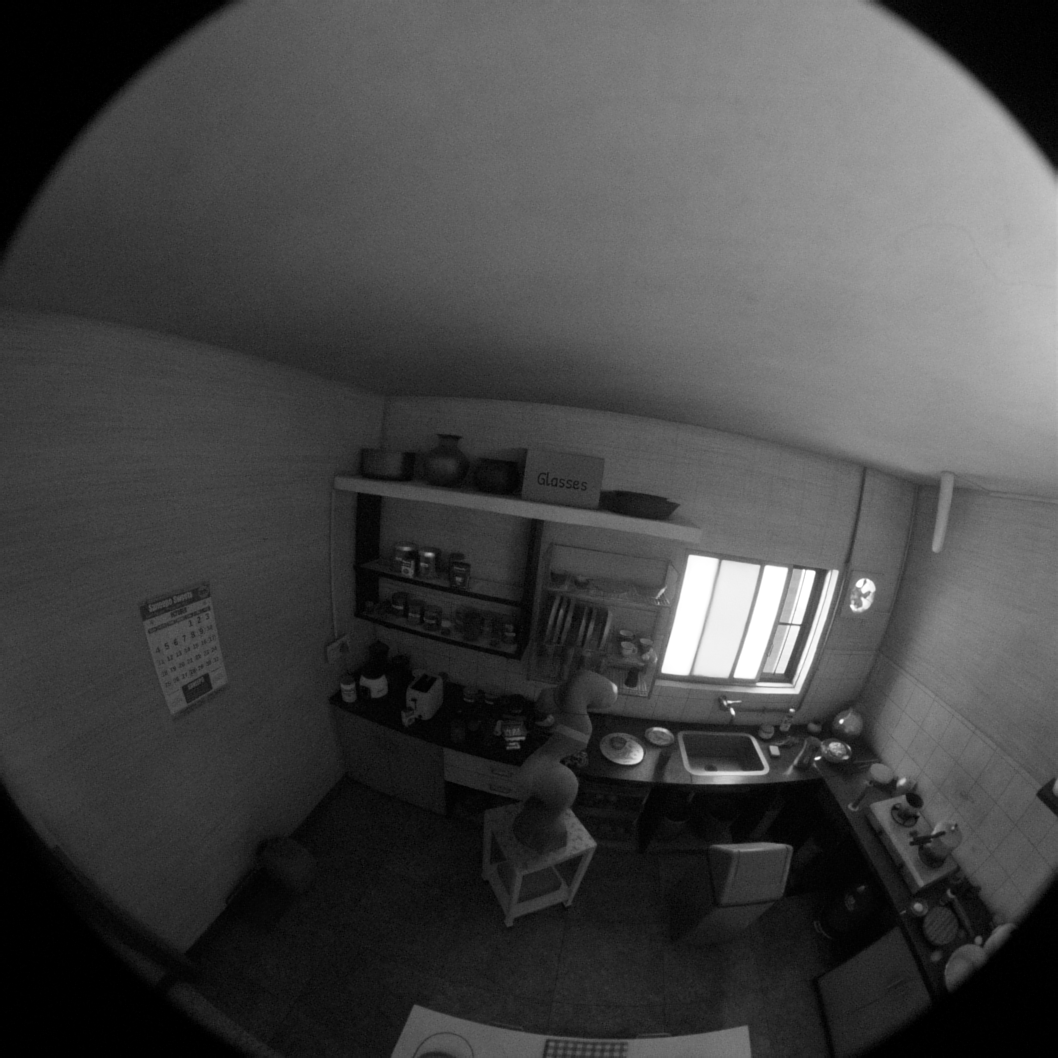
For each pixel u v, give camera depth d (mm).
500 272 566
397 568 2063
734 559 2041
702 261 431
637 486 2000
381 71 122
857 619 1889
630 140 225
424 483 1928
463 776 1767
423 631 2045
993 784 528
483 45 112
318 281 557
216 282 450
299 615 1592
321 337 935
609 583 1993
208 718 939
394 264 527
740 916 910
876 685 1790
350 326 855
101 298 282
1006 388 310
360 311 749
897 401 670
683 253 423
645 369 1070
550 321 793
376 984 609
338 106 152
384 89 146
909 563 1732
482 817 1912
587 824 1937
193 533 928
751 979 662
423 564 2019
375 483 1734
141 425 636
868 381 639
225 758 983
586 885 1485
